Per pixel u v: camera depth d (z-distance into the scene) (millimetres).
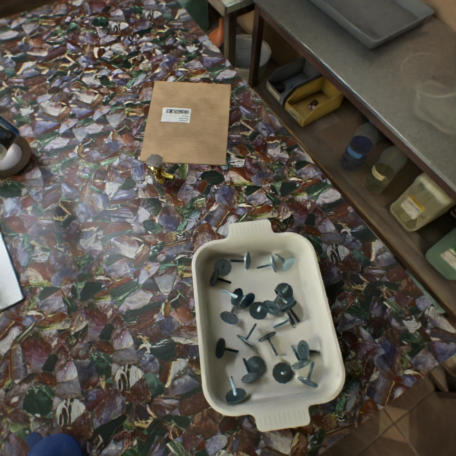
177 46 1036
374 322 700
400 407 1420
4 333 681
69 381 646
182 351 671
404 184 1288
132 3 1120
